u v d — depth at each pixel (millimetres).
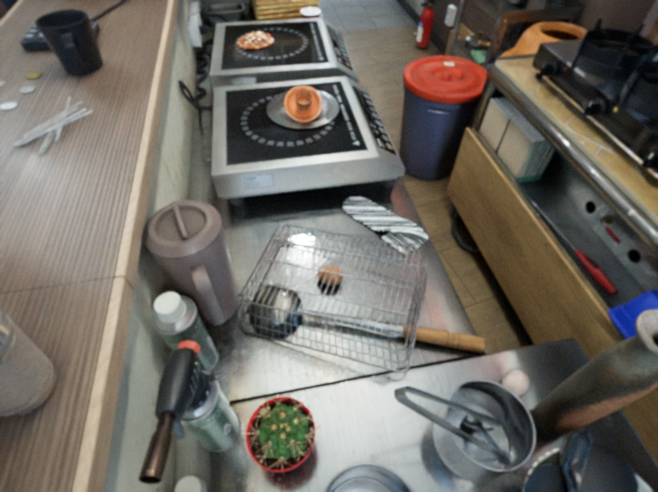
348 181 964
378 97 2850
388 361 725
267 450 516
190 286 659
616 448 620
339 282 814
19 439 336
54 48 713
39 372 337
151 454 385
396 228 921
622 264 1244
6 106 680
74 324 407
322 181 950
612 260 1255
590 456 530
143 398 550
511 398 586
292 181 934
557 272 1276
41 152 593
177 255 591
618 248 1252
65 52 716
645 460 609
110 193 537
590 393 507
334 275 803
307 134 977
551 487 513
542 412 621
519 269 1480
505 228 1531
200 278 606
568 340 740
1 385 303
